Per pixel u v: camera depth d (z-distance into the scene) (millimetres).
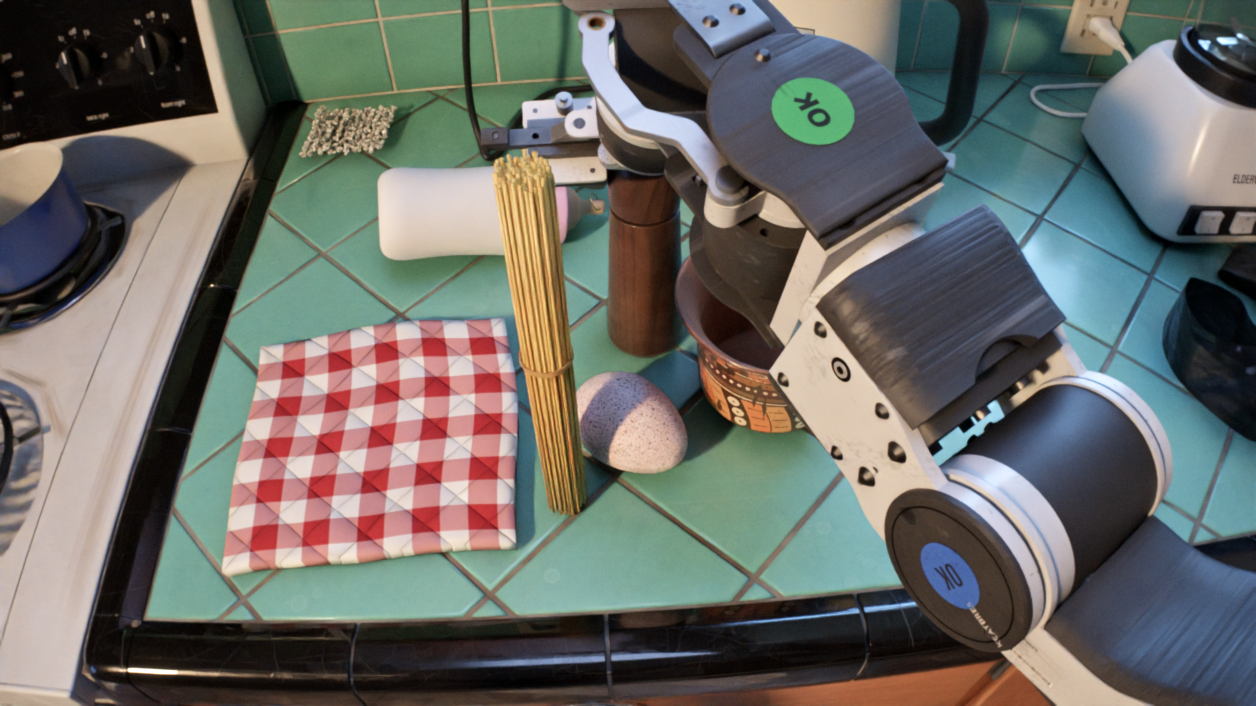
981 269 246
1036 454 231
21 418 632
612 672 450
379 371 587
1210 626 203
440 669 448
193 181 767
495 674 448
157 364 610
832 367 249
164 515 517
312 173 760
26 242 619
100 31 680
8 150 669
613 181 496
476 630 466
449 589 486
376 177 751
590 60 279
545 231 345
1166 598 220
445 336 605
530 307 376
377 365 590
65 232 654
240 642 455
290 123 813
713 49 260
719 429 560
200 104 738
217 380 595
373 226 705
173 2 674
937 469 233
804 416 276
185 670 443
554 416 442
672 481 534
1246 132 599
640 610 478
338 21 776
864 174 243
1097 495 224
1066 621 220
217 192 752
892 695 578
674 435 506
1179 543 233
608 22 285
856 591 482
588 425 508
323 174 758
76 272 738
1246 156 609
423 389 576
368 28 786
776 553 500
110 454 554
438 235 617
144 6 672
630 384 511
